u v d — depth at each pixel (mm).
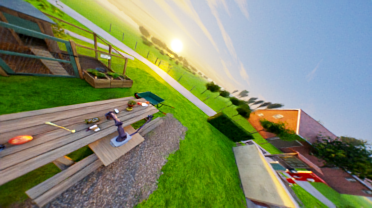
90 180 1031
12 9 1217
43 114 1006
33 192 652
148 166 1475
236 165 2949
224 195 1857
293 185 4430
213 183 1920
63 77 1801
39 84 1493
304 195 4249
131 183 1205
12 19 1287
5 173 549
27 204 751
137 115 1507
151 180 1354
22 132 703
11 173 559
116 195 1055
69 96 1619
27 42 1638
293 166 3820
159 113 2748
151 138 1914
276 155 3870
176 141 2256
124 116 1347
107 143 1074
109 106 1332
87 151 1202
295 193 3858
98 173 1107
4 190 742
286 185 3964
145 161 1507
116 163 1276
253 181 2297
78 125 941
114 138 1049
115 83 2360
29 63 1664
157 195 1262
